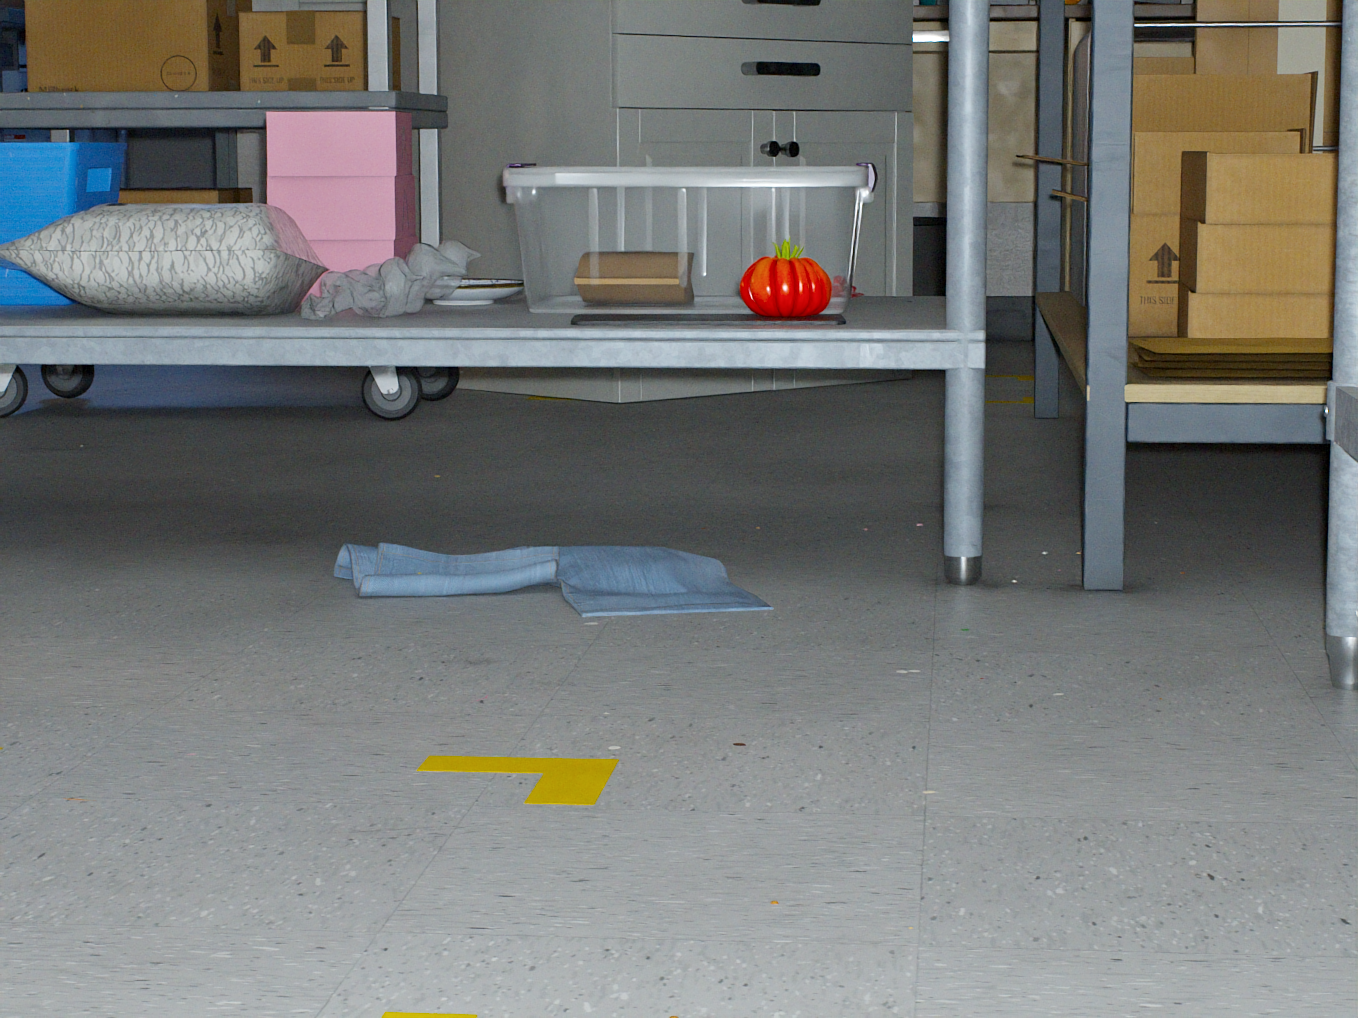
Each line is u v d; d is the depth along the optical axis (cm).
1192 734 209.0
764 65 492.7
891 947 153.3
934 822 181.8
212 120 445.4
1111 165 271.3
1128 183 271.4
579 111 481.8
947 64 629.0
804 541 312.5
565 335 280.8
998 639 249.7
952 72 274.3
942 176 632.3
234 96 444.6
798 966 149.8
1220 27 404.1
